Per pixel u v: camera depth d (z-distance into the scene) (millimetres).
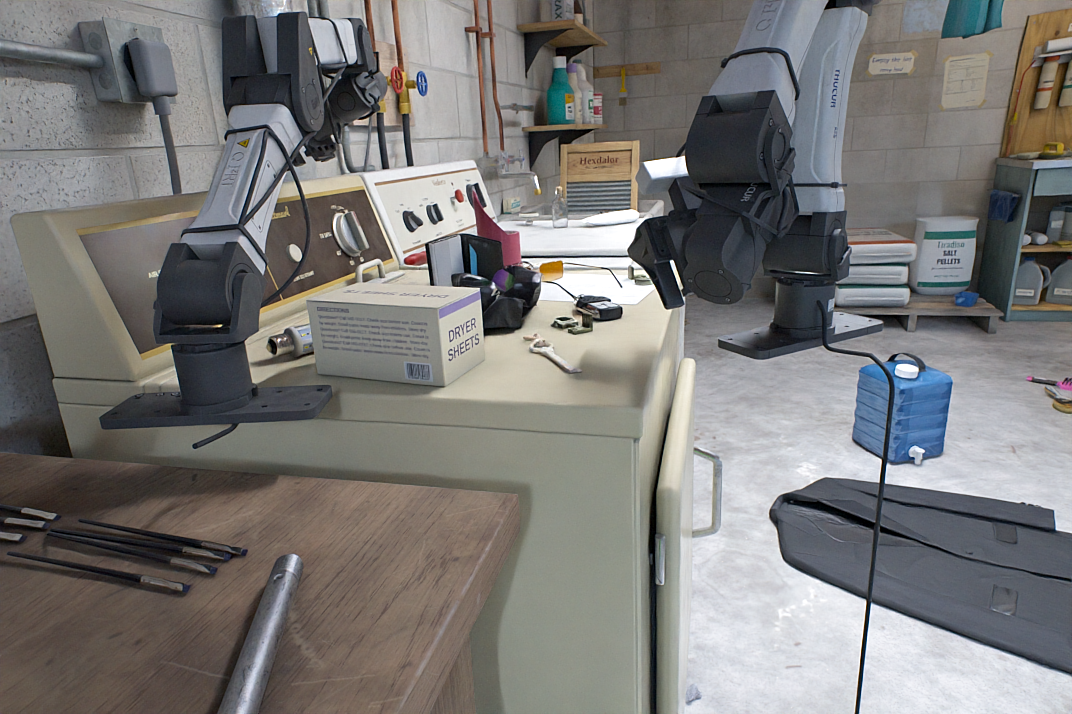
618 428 648
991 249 4249
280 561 493
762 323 4245
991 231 4261
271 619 431
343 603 477
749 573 1889
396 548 536
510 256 1239
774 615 1726
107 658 439
